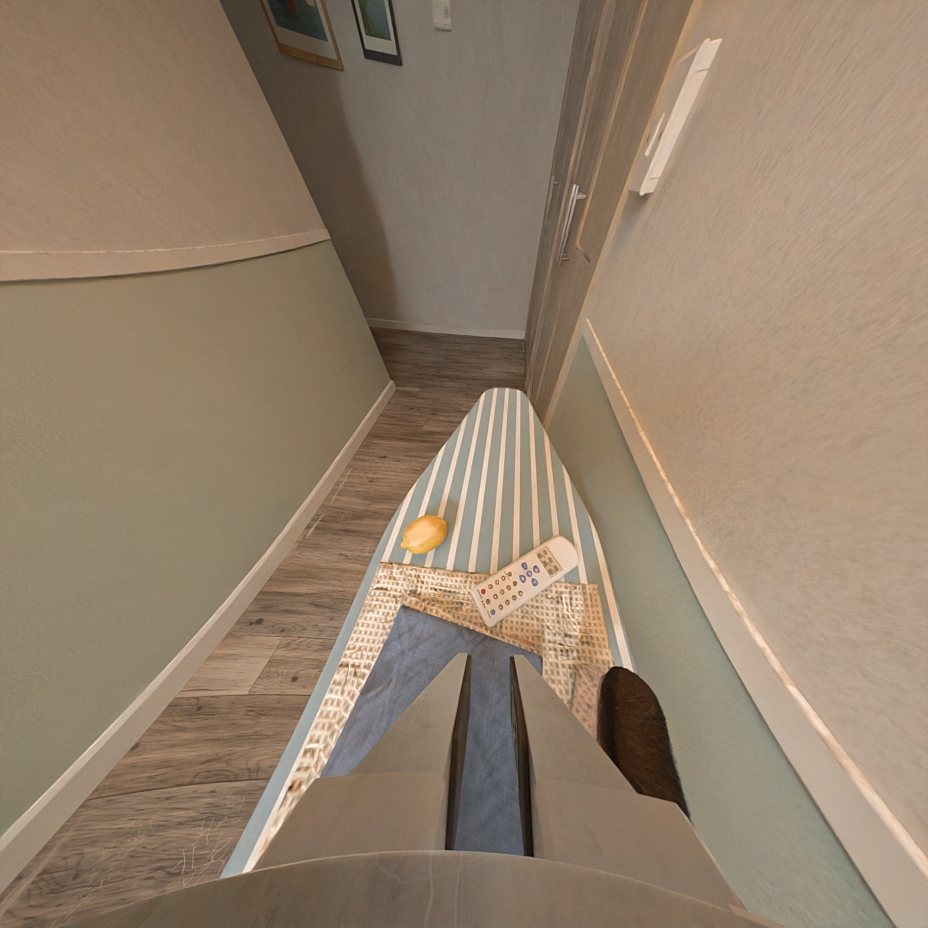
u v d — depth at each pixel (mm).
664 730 154
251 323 924
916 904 144
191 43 861
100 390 652
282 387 1041
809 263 190
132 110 737
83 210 654
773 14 279
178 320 758
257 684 853
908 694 139
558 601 273
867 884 159
